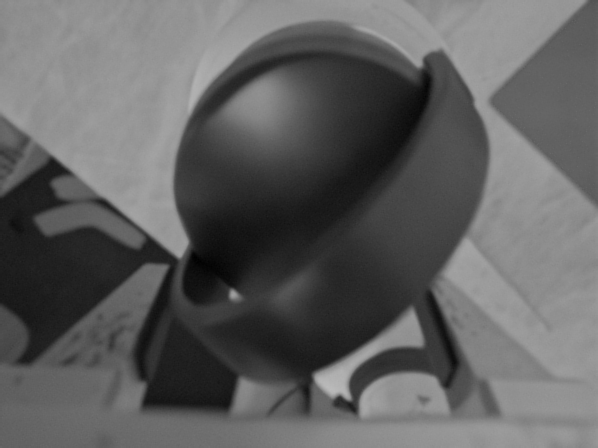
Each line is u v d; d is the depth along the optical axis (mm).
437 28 432
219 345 64
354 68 76
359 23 112
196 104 87
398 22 113
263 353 59
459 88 75
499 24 426
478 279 557
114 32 459
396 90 78
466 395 78
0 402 63
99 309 84
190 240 97
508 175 501
